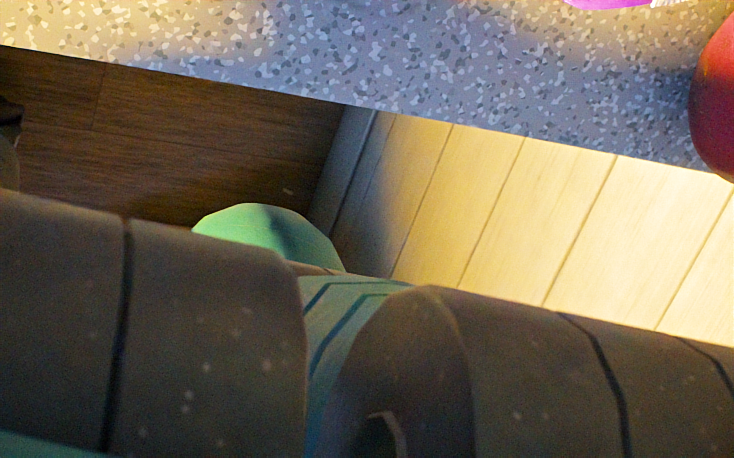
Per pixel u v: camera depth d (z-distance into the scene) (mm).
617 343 62
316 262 158
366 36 363
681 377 62
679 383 61
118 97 1339
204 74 353
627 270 853
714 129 377
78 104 1327
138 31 337
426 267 1180
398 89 379
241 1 342
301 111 1431
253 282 54
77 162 1375
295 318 53
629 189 864
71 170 1379
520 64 388
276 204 1507
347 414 71
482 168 1092
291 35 355
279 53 357
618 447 55
